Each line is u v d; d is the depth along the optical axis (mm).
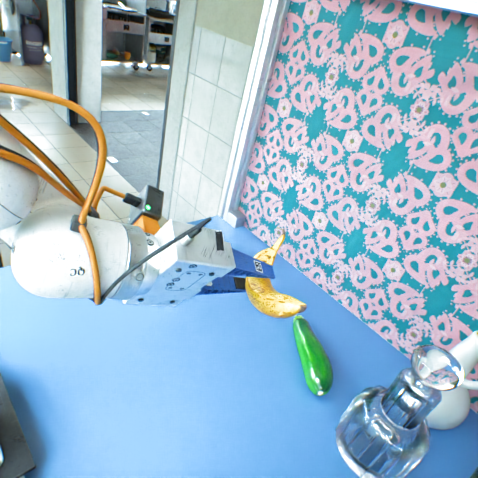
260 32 850
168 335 722
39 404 565
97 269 320
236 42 1778
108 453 529
